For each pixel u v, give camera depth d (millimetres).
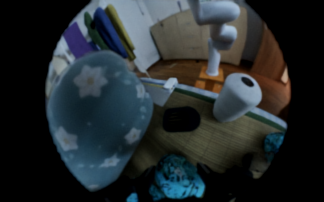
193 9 78
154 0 559
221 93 88
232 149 74
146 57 1599
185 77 1043
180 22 751
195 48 1072
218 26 137
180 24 787
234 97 58
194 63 1255
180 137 133
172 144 128
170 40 1197
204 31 701
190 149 109
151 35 1391
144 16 929
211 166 72
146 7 767
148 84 233
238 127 93
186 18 642
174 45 1266
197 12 85
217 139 101
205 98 171
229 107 72
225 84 73
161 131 156
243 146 64
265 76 406
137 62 1554
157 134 153
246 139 68
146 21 1055
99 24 180
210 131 117
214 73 455
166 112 155
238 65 808
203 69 560
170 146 126
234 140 82
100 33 273
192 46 1071
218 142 96
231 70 800
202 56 1128
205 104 161
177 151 115
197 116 129
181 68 1270
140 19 919
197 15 96
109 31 238
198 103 170
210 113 141
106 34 300
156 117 187
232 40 171
